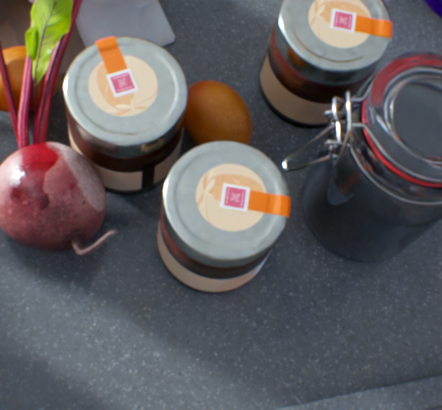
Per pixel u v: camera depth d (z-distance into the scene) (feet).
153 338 1.595
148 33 1.817
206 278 1.516
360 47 1.572
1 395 1.523
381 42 1.580
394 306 1.676
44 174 1.447
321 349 1.626
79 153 1.541
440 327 1.671
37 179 1.443
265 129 1.789
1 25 1.799
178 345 1.595
